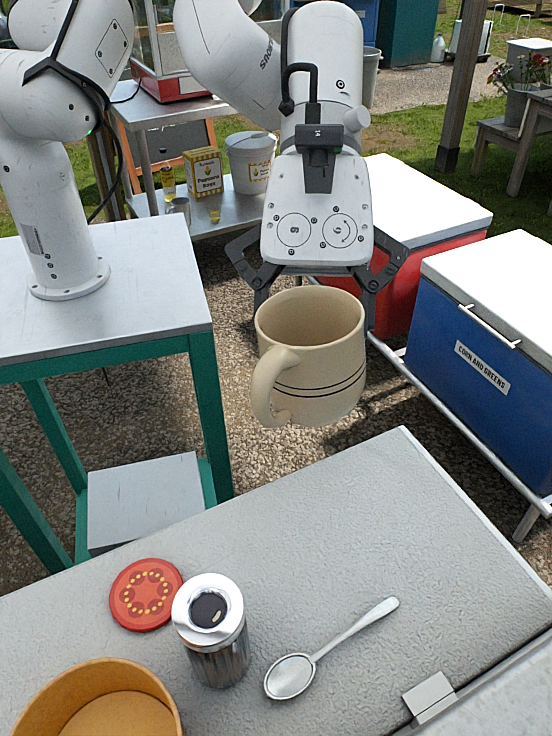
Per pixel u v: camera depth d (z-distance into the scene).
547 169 3.380
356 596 0.458
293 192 0.447
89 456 1.697
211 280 2.449
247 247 0.469
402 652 0.423
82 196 3.153
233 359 2.035
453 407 1.526
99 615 0.449
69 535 1.486
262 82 0.483
